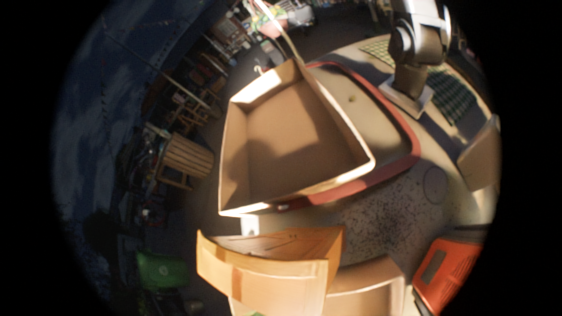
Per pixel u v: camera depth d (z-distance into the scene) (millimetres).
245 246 66
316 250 57
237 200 216
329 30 1781
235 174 240
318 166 195
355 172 100
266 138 287
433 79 91
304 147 223
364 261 101
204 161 1583
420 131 113
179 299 1074
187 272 1197
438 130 88
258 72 2381
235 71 3678
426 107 108
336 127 202
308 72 193
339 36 1486
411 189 104
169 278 884
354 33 1313
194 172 1531
